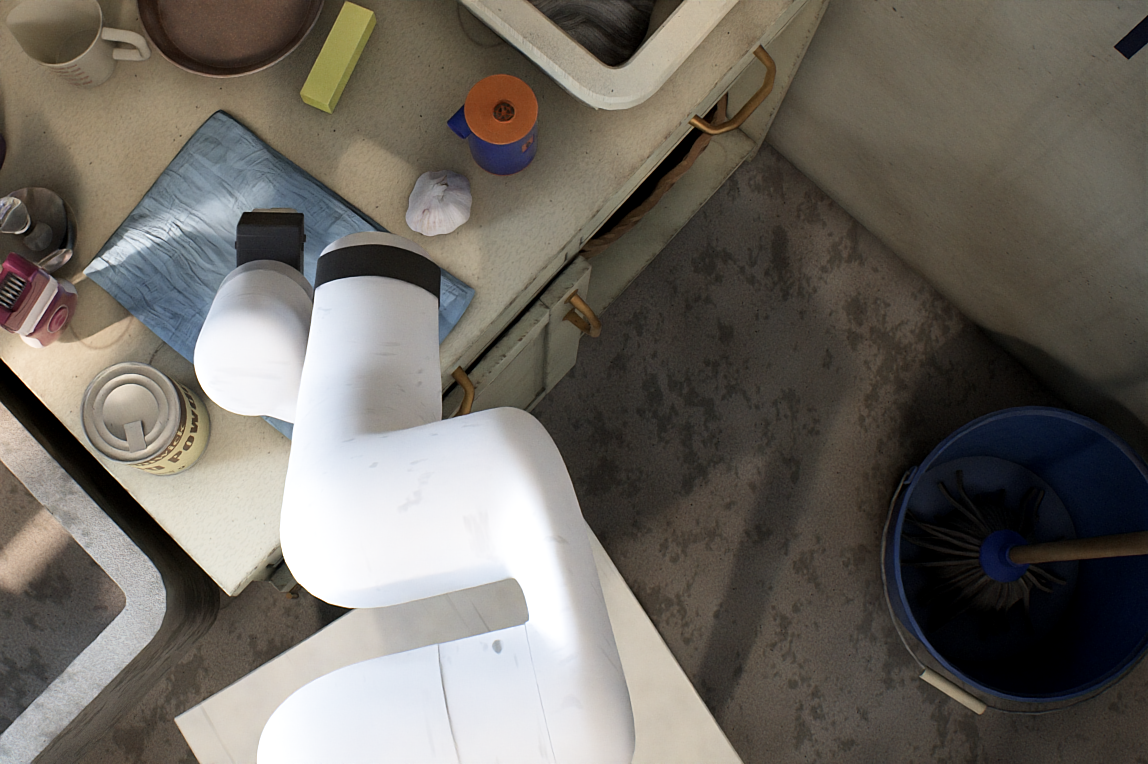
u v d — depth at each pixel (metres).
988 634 2.004
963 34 1.506
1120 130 1.401
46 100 1.394
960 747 1.973
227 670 2.105
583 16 1.328
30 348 1.337
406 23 1.376
